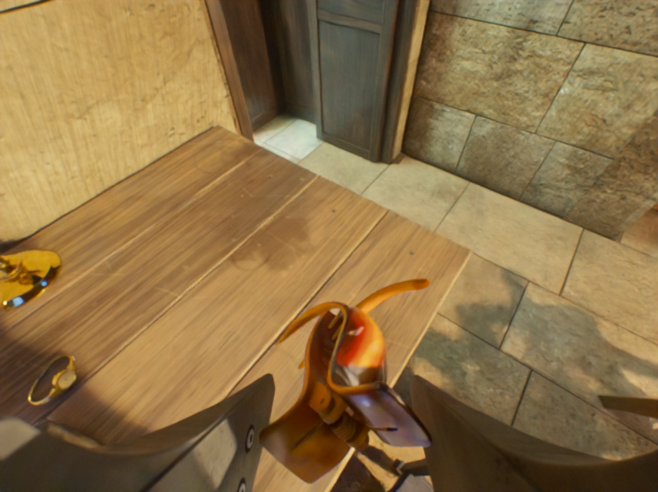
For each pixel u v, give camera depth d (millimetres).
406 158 2051
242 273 528
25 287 504
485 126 1639
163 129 719
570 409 1151
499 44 1373
